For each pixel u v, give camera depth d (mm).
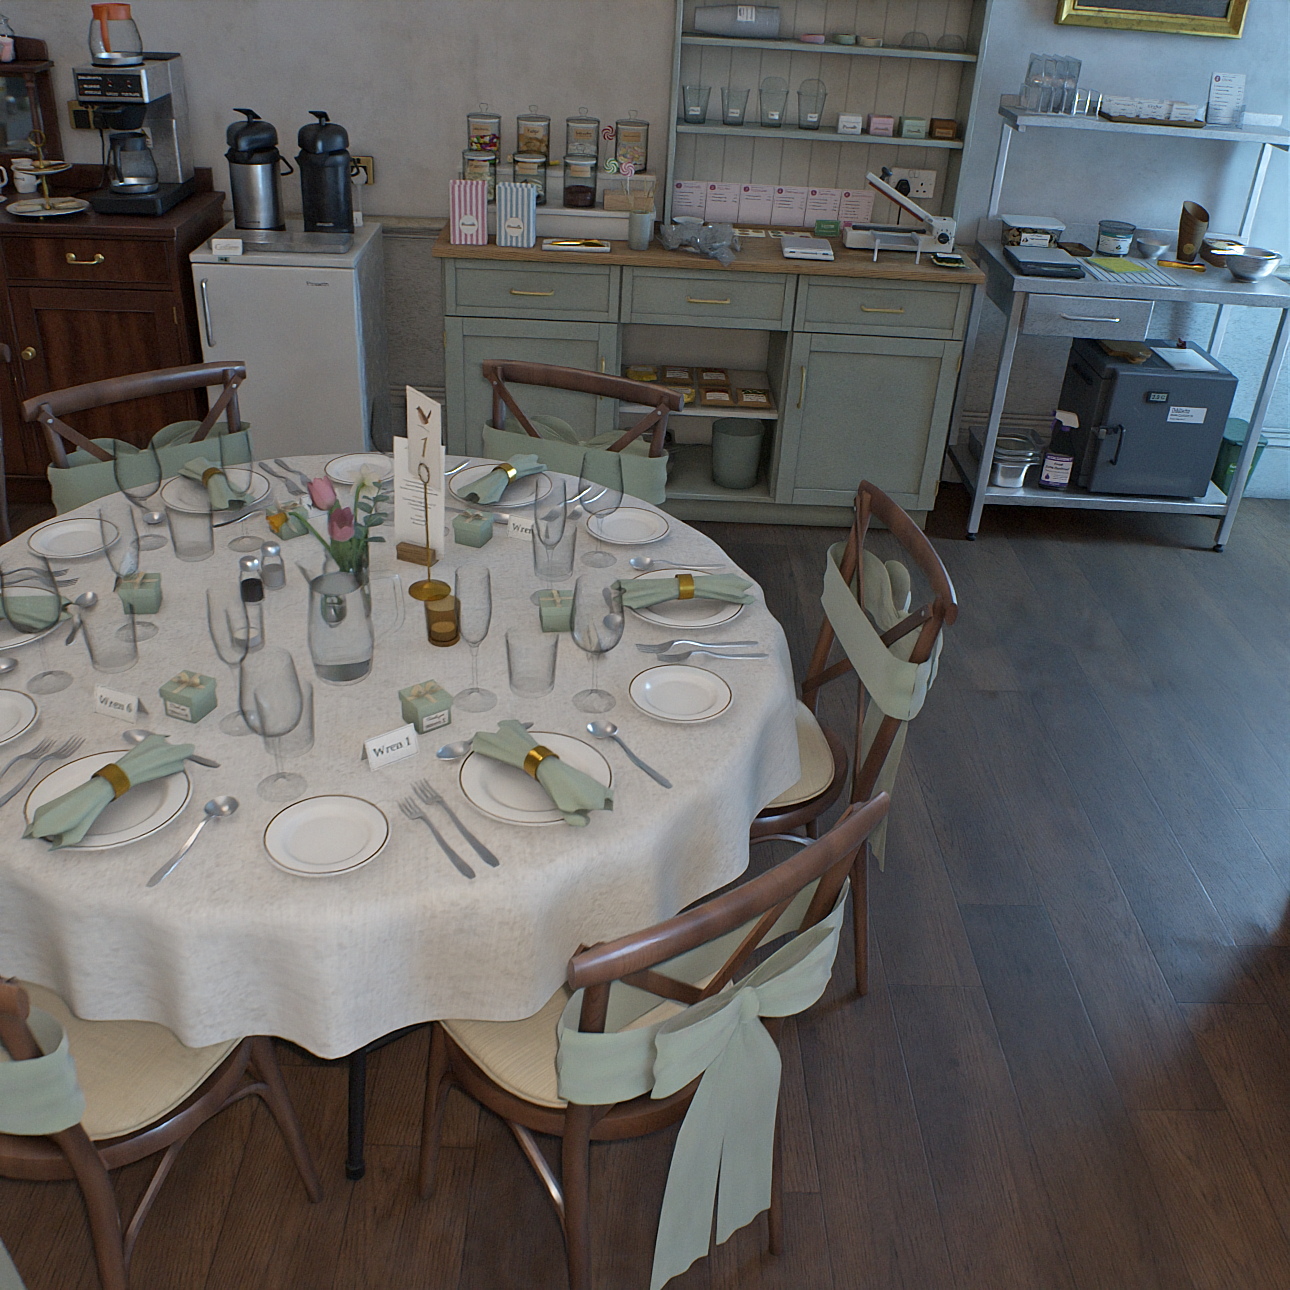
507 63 3893
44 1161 1508
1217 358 4400
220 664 1917
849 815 1473
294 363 3814
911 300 3792
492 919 1529
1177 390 3945
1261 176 3995
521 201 3656
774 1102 1643
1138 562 4121
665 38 3860
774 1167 1855
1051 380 4441
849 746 3141
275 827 1575
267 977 1513
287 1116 1846
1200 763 3150
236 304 3718
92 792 1563
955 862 2779
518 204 3661
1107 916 2650
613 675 1945
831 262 3752
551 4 3807
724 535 4133
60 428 2518
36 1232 1905
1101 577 4013
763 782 1971
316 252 3697
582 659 1981
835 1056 2294
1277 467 4587
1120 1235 1997
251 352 3795
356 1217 1965
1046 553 4142
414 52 3874
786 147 3983
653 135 4009
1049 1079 2268
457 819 1617
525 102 3954
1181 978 2501
